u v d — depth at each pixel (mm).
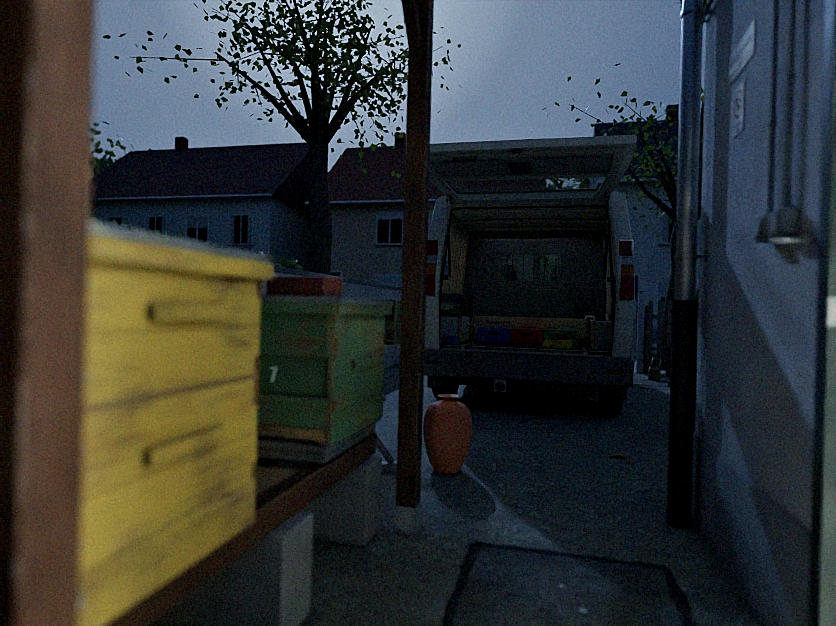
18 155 554
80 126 611
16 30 556
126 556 902
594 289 6311
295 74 8186
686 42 2323
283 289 1943
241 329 1214
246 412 1242
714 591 1776
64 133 591
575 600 1694
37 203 563
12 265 555
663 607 1667
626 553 2042
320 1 7609
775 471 1538
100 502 847
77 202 609
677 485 2309
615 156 3525
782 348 1513
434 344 4851
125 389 891
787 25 1539
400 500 2174
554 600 1690
